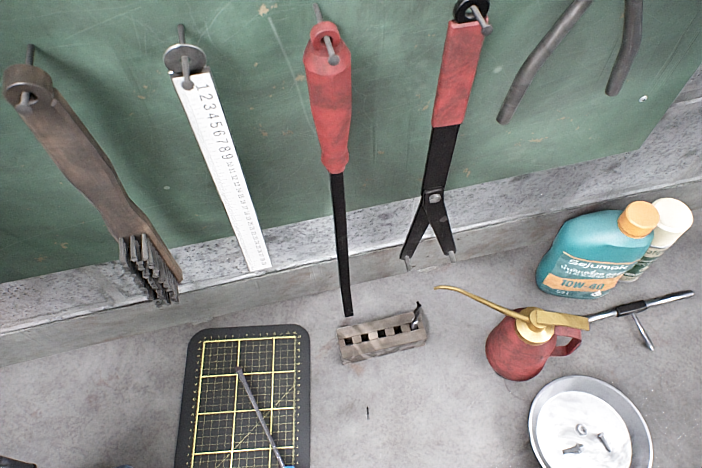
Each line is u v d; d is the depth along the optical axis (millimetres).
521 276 952
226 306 898
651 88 615
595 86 588
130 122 480
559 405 849
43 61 416
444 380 878
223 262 788
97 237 608
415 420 853
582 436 830
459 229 875
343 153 501
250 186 592
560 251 833
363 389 872
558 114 614
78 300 786
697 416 860
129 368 887
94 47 414
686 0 517
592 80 579
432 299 934
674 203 821
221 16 414
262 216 646
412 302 932
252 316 921
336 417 854
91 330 857
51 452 838
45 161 498
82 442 843
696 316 925
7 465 640
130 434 846
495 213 858
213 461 826
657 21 530
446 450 835
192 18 410
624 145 702
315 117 456
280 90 487
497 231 899
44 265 630
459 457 832
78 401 867
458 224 860
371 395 868
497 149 643
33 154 489
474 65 460
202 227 637
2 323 791
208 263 780
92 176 451
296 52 456
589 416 843
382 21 450
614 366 889
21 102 367
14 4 377
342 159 506
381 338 870
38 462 833
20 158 489
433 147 545
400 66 496
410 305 930
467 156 640
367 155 594
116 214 498
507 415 857
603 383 838
